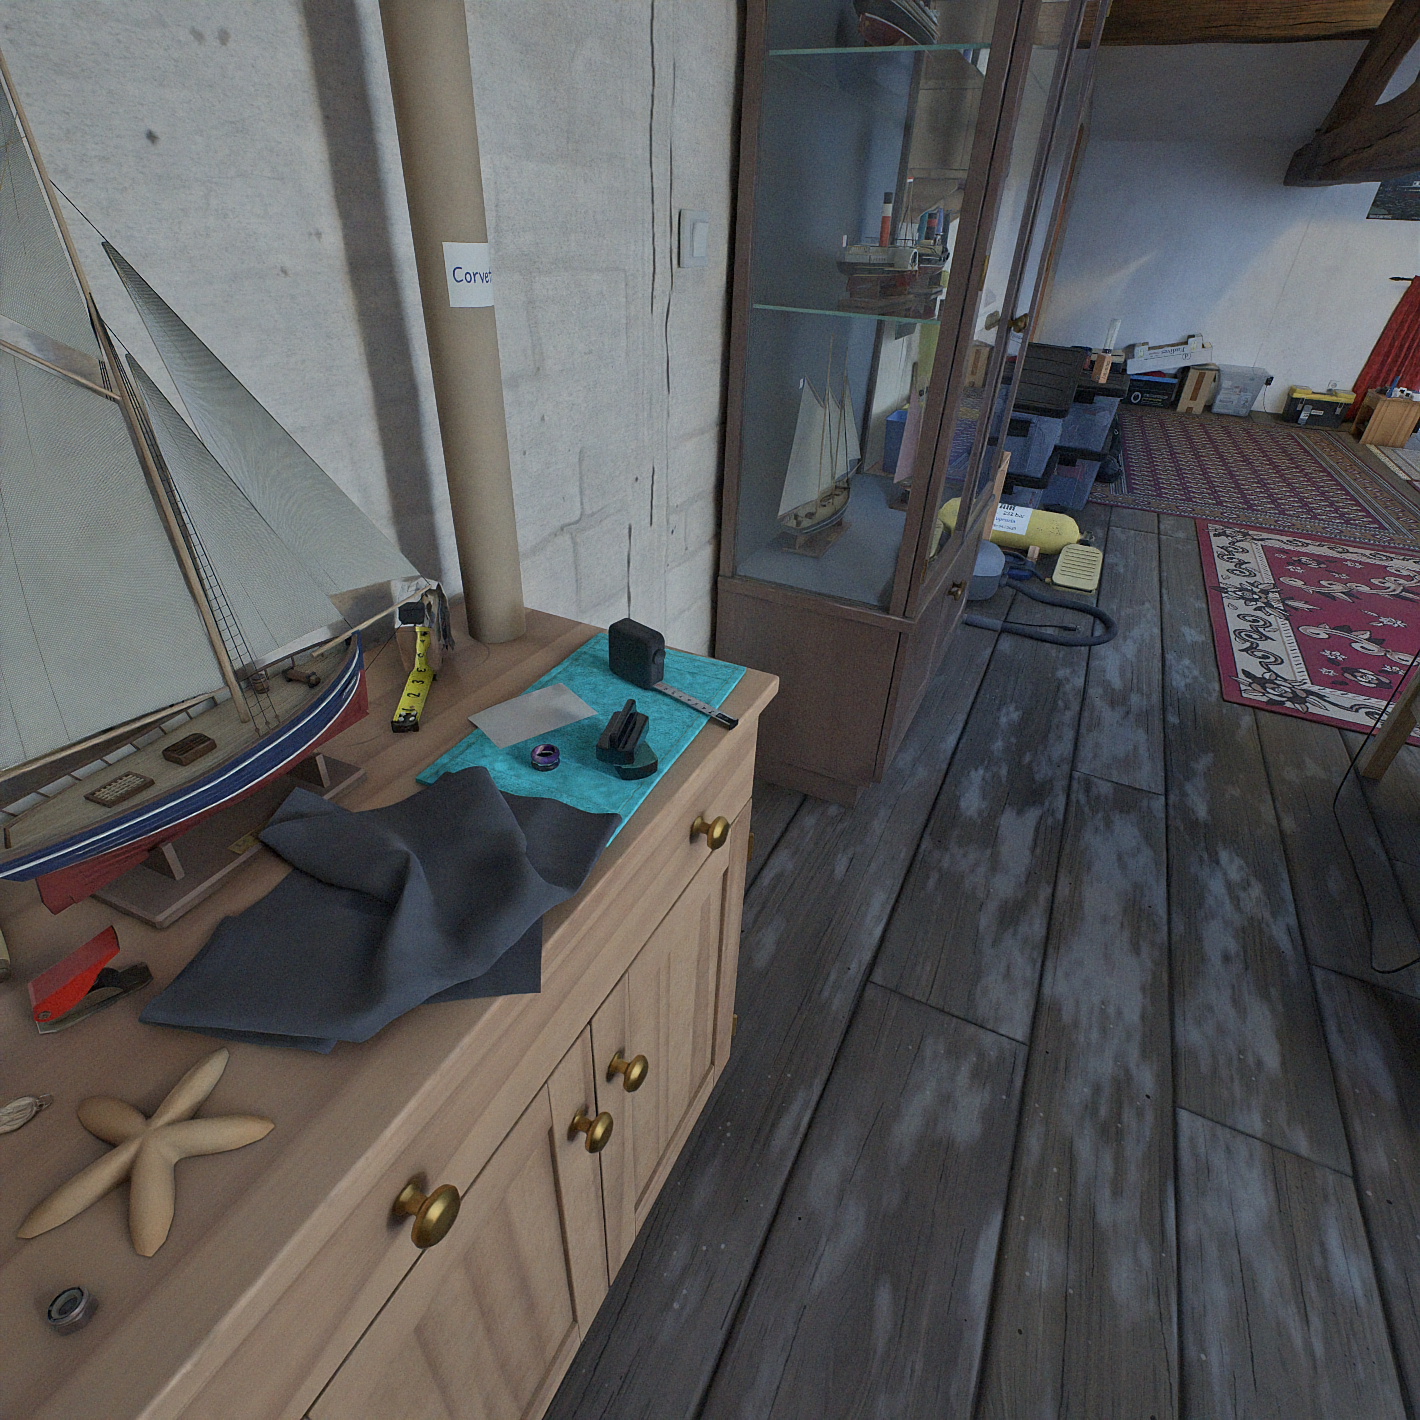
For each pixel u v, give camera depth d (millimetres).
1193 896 1641
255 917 514
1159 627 2784
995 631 2695
